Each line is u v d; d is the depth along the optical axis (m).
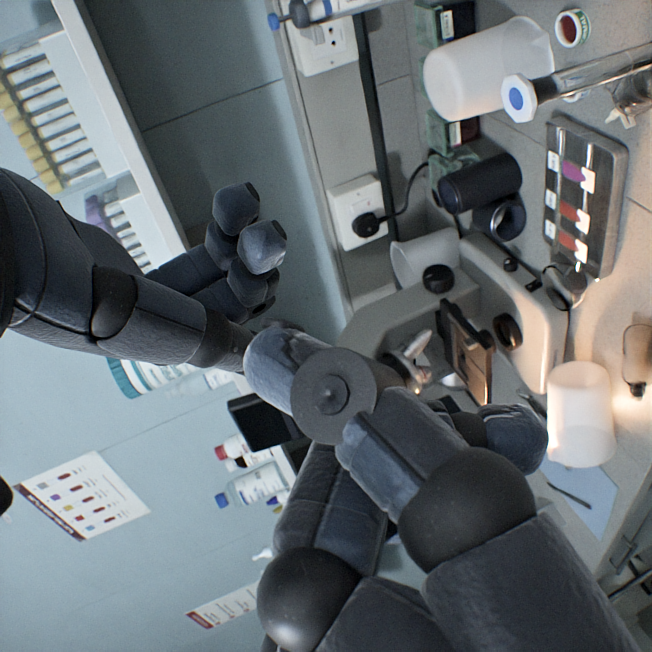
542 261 0.756
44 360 0.952
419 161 0.990
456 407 1.258
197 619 1.830
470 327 0.767
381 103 0.886
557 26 0.504
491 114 0.715
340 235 0.948
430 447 0.087
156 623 1.747
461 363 0.842
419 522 0.081
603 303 0.659
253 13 0.735
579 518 0.971
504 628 0.069
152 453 1.217
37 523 1.211
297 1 0.494
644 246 0.548
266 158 0.888
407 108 0.911
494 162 0.708
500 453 0.120
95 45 0.522
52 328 0.151
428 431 0.089
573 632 0.067
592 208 0.599
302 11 0.494
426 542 0.080
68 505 1.213
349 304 1.099
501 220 0.796
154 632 1.785
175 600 1.691
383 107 0.893
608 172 0.548
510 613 0.069
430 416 0.092
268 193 0.931
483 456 0.085
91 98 0.588
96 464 1.167
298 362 0.102
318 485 0.100
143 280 0.175
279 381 0.102
